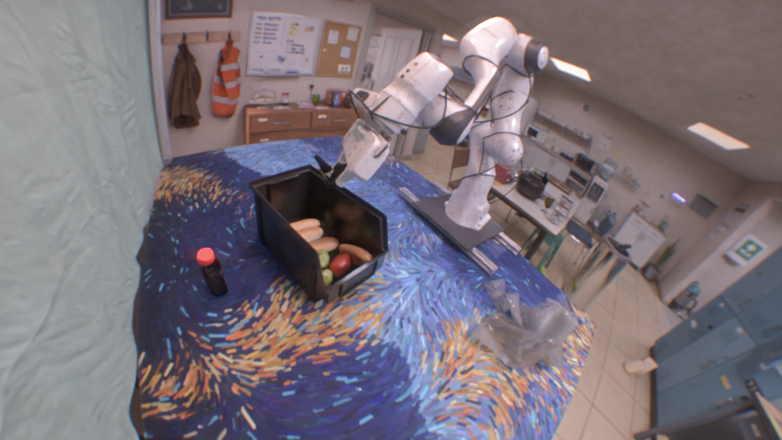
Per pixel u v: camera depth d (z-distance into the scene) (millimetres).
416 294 645
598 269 1630
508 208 3289
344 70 2378
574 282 1896
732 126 845
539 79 3909
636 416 915
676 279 2082
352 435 329
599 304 1959
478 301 660
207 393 312
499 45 442
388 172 1216
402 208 975
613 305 1975
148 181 662
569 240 2998
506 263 829
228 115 1877
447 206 959
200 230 639
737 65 446
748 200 1225
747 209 1202
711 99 806
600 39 1182
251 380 367
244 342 427
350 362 457
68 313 166
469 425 365
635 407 975
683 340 1054
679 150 2059
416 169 3597
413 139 3691
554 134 4040
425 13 2351
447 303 637
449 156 4510
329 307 558
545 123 4137
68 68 191
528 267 835
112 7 278
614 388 1133
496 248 892
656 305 2100
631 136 2715
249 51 1687
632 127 2656
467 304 645
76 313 181
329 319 532
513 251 881
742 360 510
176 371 318
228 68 1584
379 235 602
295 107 2113
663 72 984
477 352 520
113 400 197
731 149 1096
